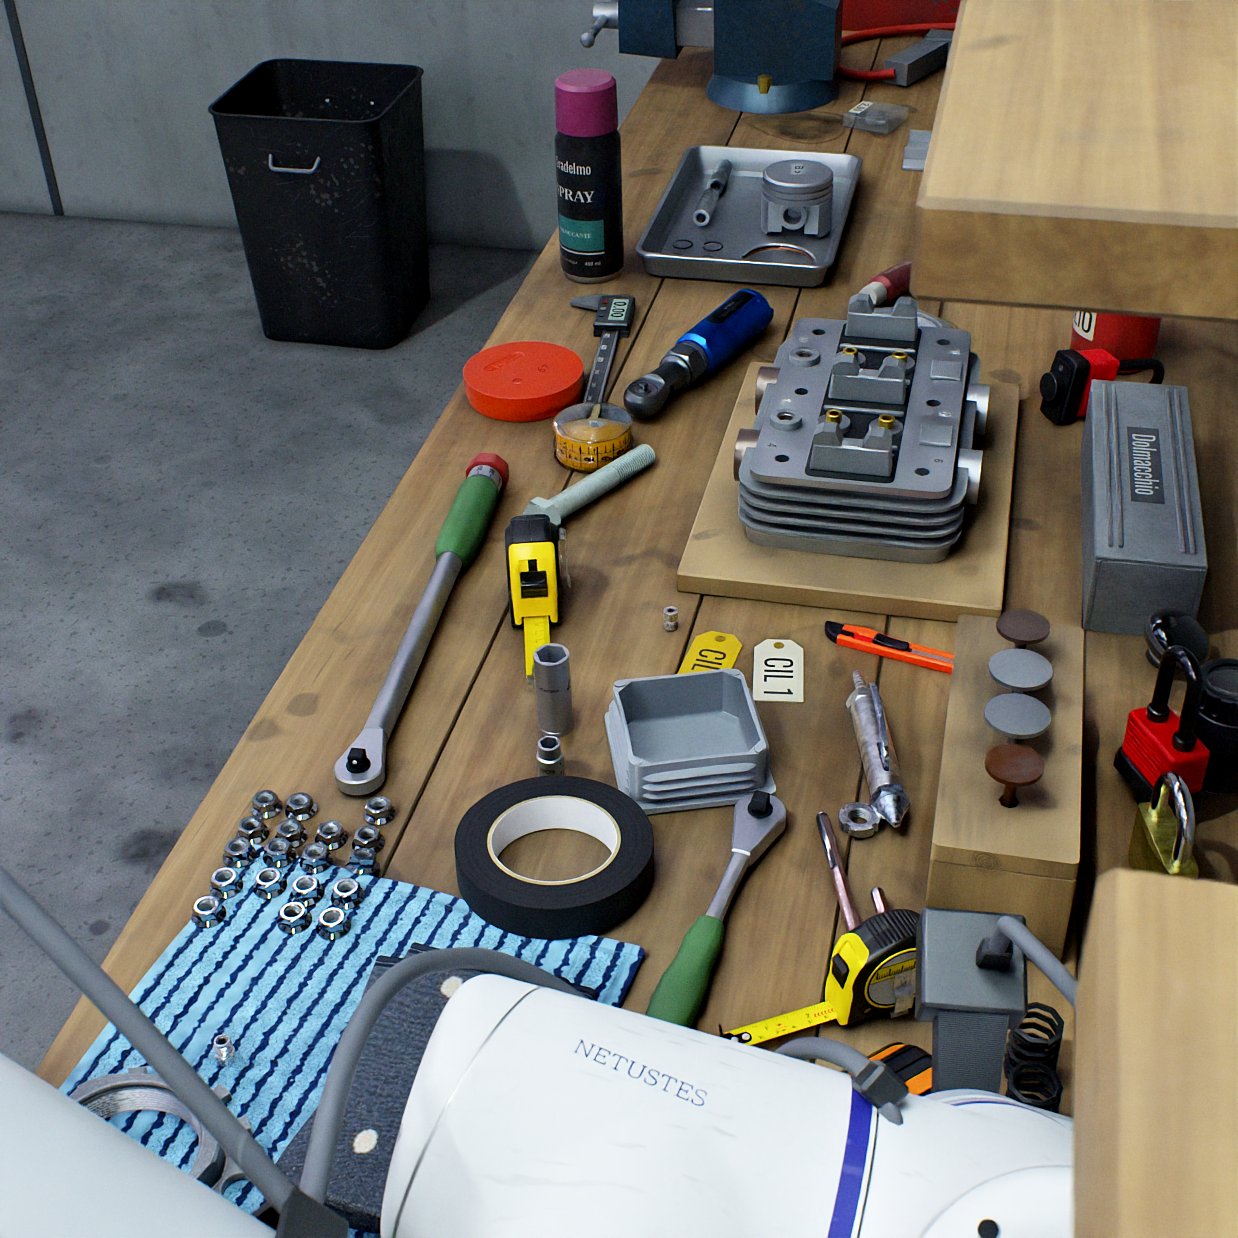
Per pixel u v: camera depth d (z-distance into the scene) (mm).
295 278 3477
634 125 2064
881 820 1077
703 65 2231
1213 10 472
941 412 1316
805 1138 517
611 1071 526
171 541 2985
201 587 2869
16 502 3103
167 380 3462
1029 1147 514
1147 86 426
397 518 1375
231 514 3050
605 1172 501
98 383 3460
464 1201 511
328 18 3704
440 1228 514
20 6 3854
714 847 1062
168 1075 428
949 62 448
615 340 1600
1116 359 1448
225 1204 422
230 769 1134
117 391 3431
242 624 2781
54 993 2158
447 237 3954
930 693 1177
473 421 1498
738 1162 511
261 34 3761
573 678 1202
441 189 3885
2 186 4149
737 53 2085
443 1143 513
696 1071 531
